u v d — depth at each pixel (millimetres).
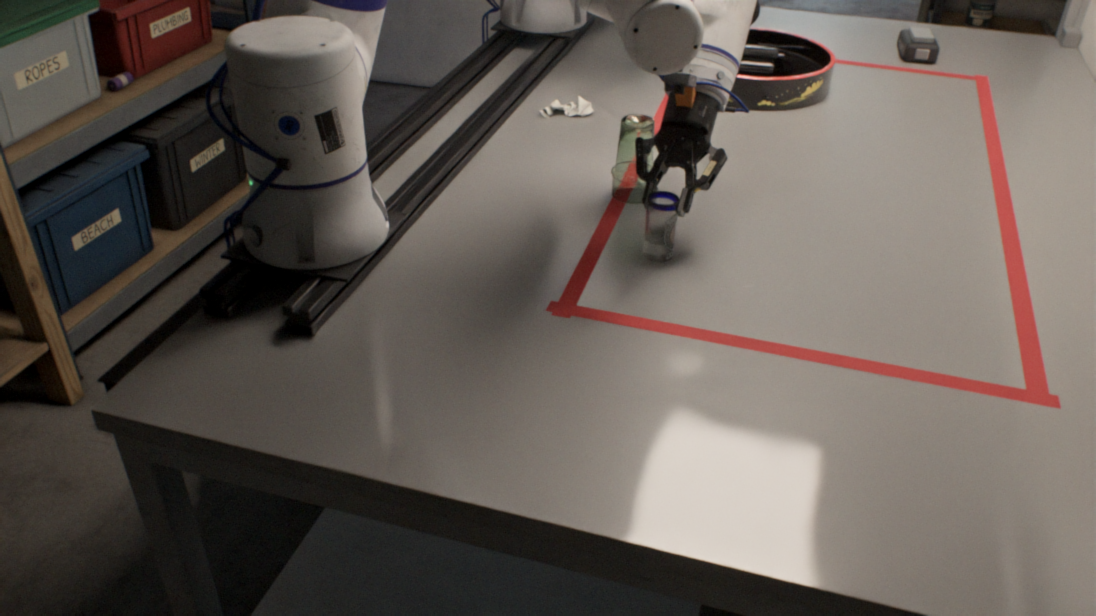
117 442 1091
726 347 1170
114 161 2251
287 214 1193
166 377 1103
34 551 1791
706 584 918
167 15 2374
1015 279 1315
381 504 1004
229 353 1144
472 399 1078
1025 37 2234
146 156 2339
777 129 1747
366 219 1238
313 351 1150
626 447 1014
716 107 1310
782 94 1802
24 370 2255
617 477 976
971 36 2234
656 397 1086
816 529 920
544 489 960
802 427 1046
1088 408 1081
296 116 1118
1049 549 903
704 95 1294
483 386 1098
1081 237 1420
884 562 886
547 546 959
